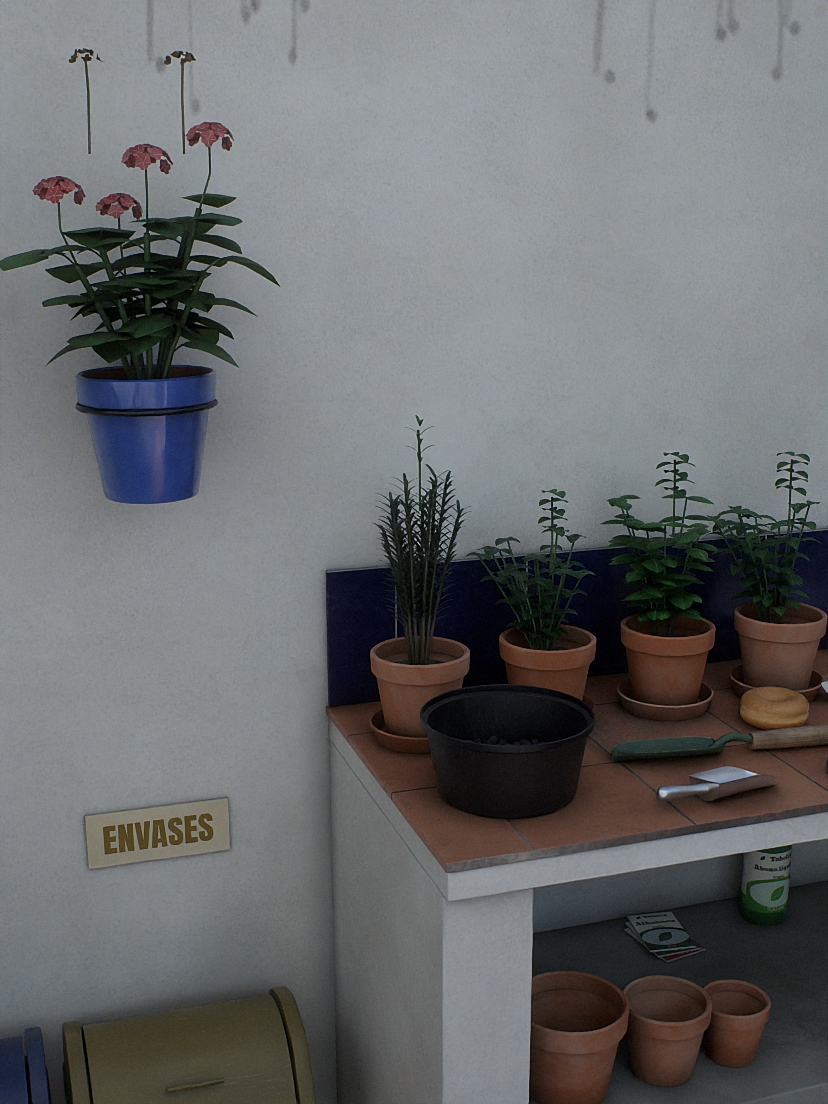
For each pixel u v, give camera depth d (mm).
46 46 1661
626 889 2208
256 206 1784
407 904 1662
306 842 2012
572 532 2033
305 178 1795
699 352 2031
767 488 2120
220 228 1776
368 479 1916
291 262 1814
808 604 2181
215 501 1855
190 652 1892
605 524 2047
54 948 1928
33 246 1709
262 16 1732
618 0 1871
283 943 2038
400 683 1771
